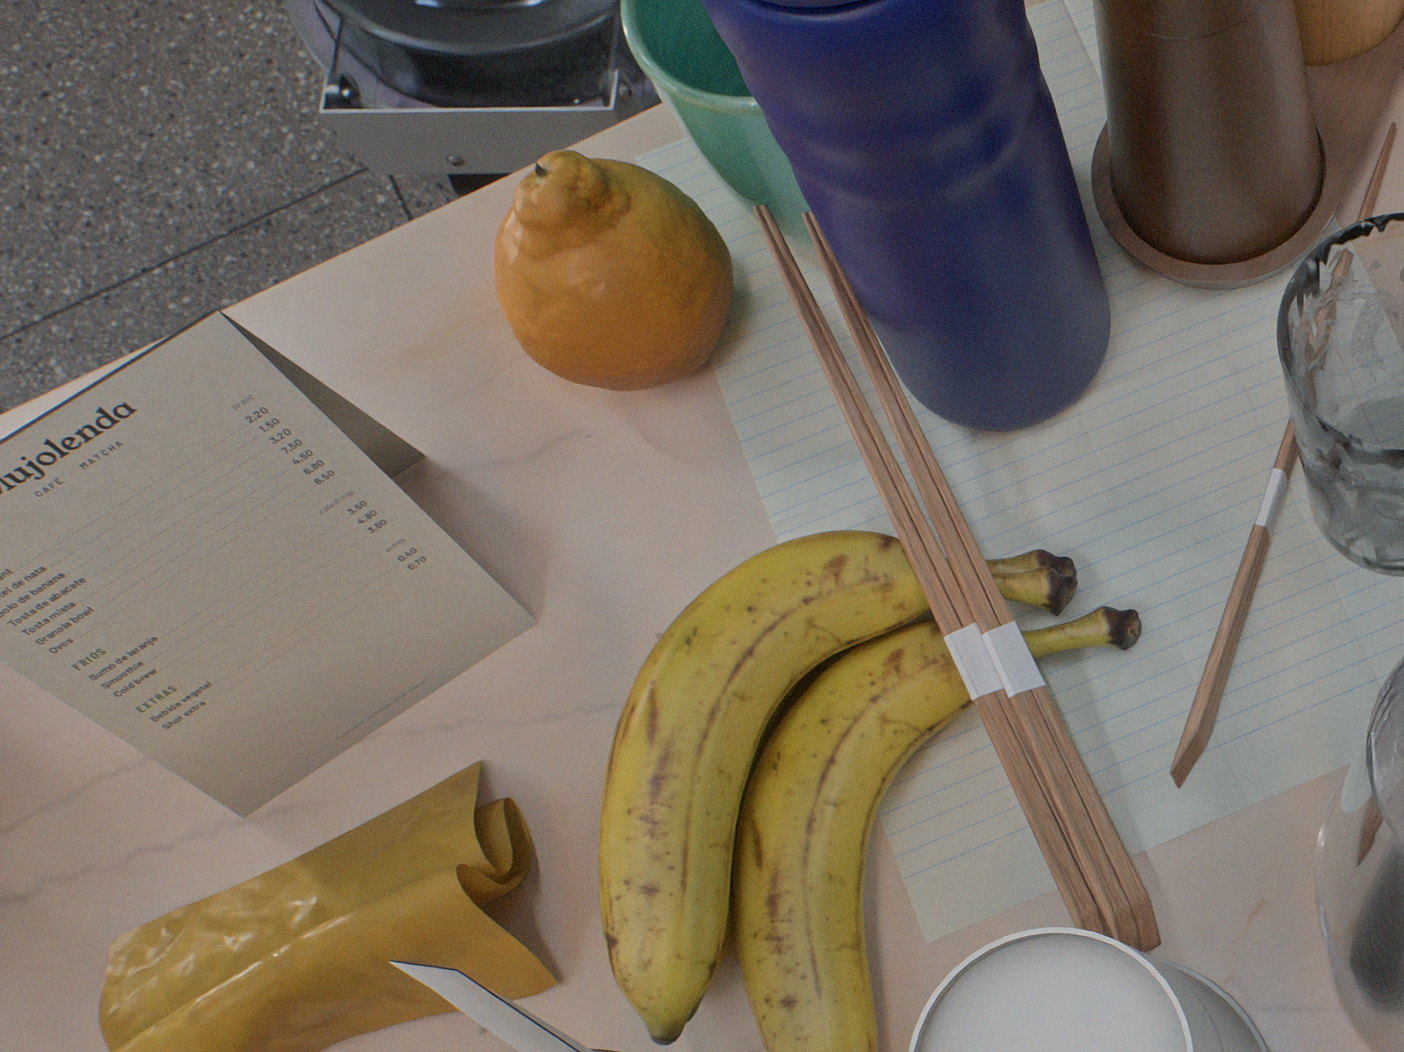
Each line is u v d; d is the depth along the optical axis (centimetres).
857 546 54.8
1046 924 57.3
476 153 127.9
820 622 54.1
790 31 42.4
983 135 47.7
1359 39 63.6
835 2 41.7
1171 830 58.0
